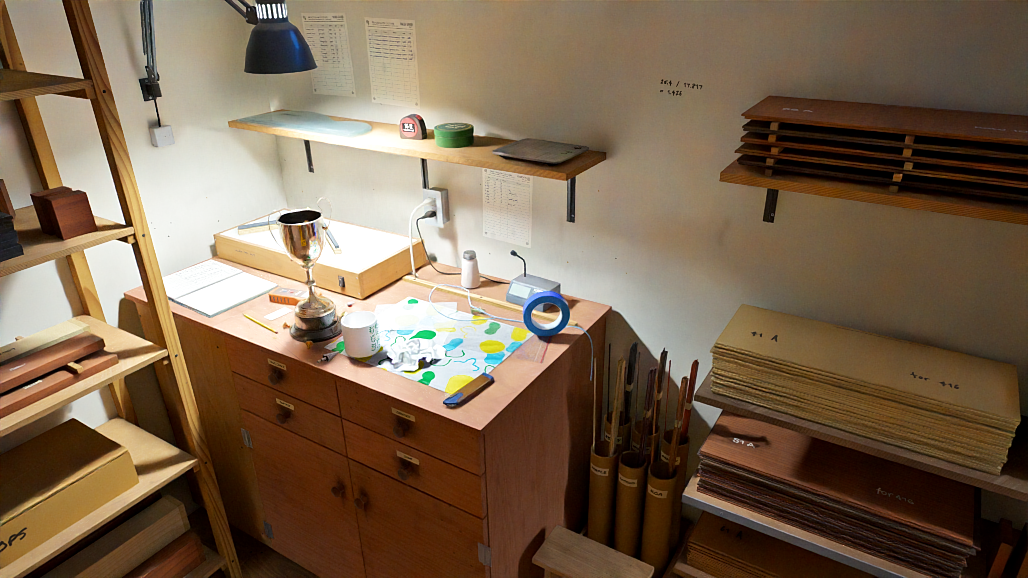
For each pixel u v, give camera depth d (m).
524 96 1.815
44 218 1.563
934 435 1.328
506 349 1.703
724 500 1.654
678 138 1.636
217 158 2.233
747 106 1.524
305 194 2.442
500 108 1.869
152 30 1.871
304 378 1.722
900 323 1.527
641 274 1.833
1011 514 1.557
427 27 1.895
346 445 1.737
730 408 1.519
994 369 1.386
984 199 1.157
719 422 1.734
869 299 1.543
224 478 2.198
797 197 1.541
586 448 2.031
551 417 1.756
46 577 1.799
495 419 1.462
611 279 1.890
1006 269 1.378
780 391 1.467
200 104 2.141
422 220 2.185
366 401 1.617
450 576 1.712
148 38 1.896
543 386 1.672
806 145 1.248
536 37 1.732
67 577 1.798
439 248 2.193
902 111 1.285
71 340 1.701
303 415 1.792
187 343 1.984
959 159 1.142
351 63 2.091
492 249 2.076
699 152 1.621
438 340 1.749
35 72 1.739
